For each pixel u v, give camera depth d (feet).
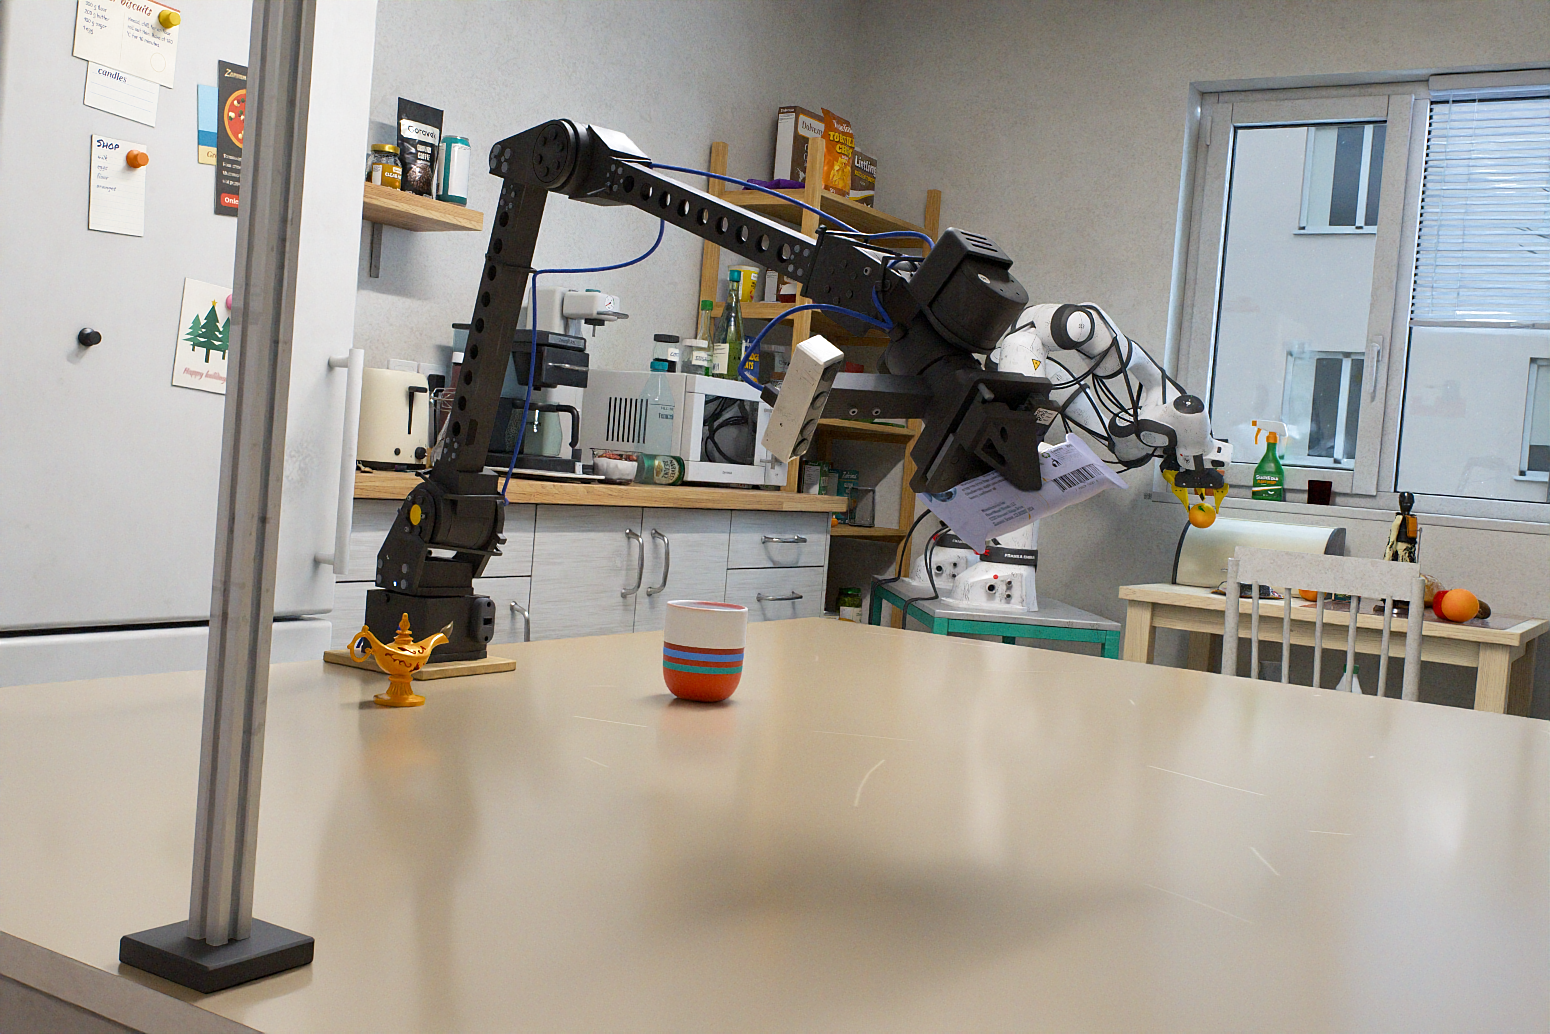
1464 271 13.466
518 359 11.126
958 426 3.525
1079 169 15.015
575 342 11.214
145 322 6.811
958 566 13.367
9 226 6.241
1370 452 13.886
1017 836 3.512
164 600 7.020
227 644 2.230
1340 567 10.380
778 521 12.498
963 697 5.655
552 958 2.421
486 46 11.632
